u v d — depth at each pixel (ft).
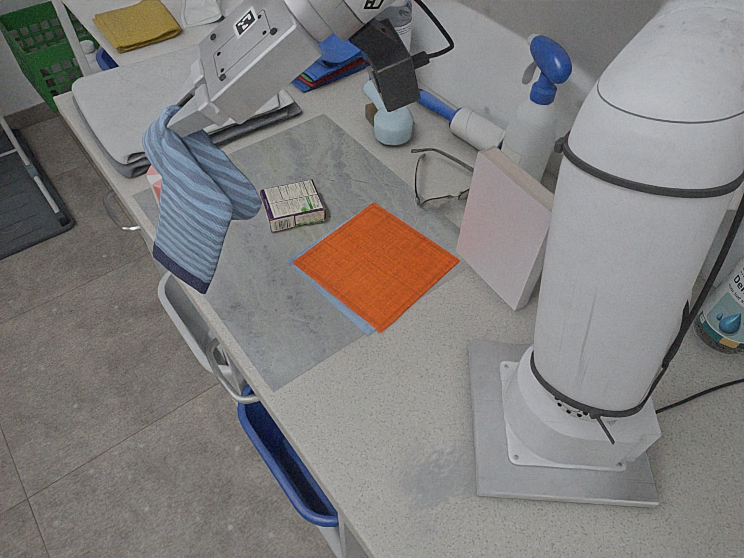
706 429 2.146
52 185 7.094
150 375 5.524
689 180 0.784
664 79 0.767
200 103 1.430
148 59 3.495
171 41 3.886
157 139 1.565
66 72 6.656
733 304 2.172
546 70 2.421
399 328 2.413
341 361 2.305
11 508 4.715
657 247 0.866
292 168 3.059
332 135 3.249
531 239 2.164
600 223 0.892
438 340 2.378
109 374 5.523
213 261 1.851
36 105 7.872
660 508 1.957
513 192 2.131
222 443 5.101
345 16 1.320
